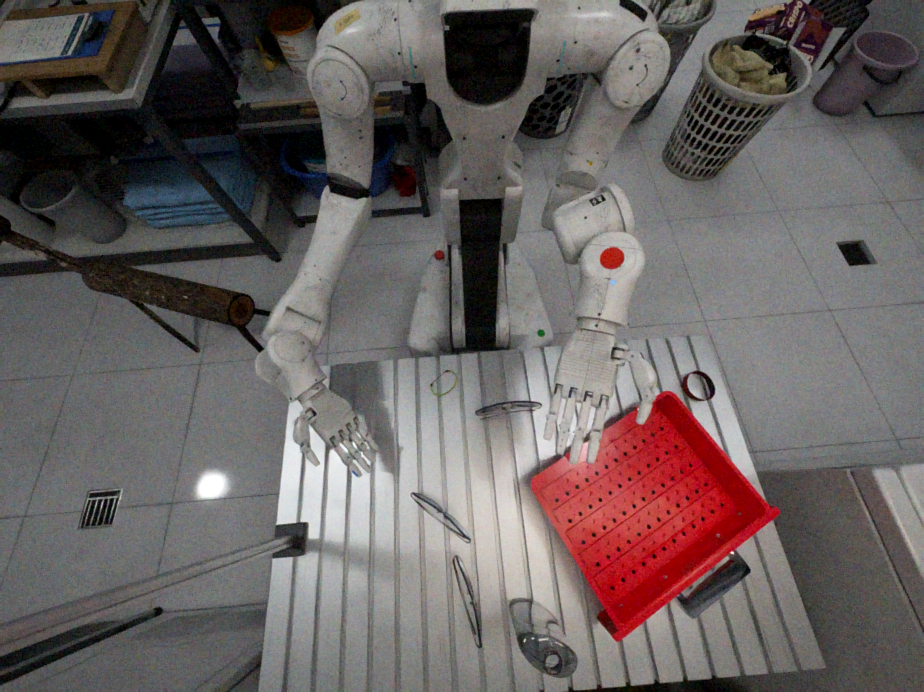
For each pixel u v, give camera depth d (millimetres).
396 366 839
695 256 1801
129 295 1247
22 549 1386
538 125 2107
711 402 778
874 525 571
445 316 1293
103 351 1690
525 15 444
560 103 1939
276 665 626
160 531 1397
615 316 436
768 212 1891
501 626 639
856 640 610
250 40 1473
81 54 982
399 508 715
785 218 1874
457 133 635
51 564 1364
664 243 1835
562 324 1681
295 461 753
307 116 1382
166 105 1902
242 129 1393
